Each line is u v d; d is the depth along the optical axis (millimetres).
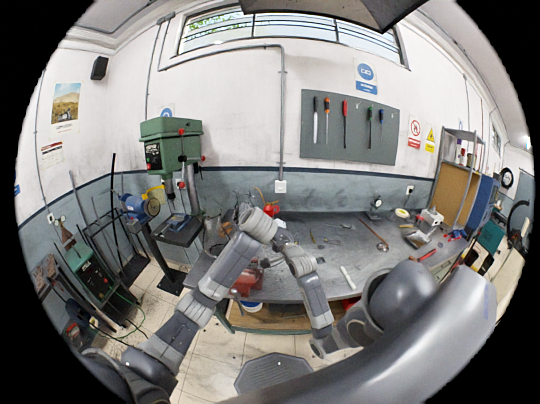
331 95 783
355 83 745
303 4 355
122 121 850
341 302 942
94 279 373
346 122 839
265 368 441
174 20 502
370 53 629
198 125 802
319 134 881
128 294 734
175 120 575
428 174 926
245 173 1011
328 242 743
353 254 645
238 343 732
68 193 434
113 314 436
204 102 838
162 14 415
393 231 779
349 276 520
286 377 376
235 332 829
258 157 969
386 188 1003
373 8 244
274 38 657
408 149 872
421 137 816
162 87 773
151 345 82
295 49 687
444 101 629
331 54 681
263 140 928
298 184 1025
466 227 628
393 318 85
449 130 643
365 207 1068
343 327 176
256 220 296
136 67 655
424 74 586
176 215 779
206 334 756
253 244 298
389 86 714
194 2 427
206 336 737
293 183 1023
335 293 451
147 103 812
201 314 241
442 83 554
